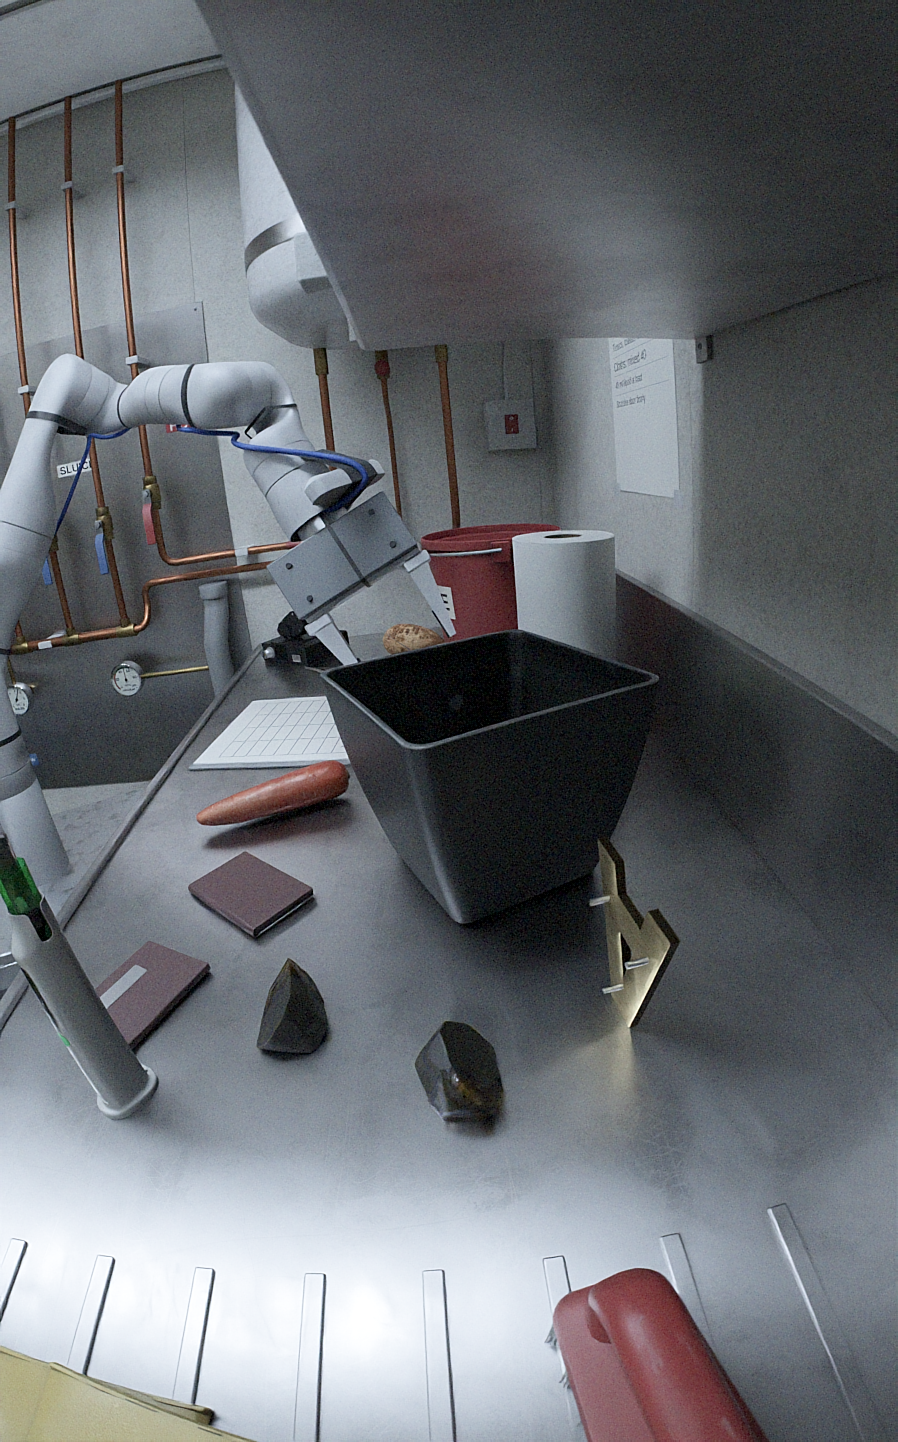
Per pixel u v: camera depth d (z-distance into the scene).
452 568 0.881
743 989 0.363
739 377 0.441
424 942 0.440
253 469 0.591
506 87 0.113
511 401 1.082
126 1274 0.210
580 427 0.934
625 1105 0.299
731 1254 0.210
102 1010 0.293
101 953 0.436
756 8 0.073
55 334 0.990
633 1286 0.152
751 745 0.493
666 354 0.565
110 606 1.206
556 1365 0.175
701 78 0.103
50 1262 0.208
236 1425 0.149
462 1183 0.265
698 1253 0.214
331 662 1.103
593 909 0.456
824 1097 0.278
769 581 0.458
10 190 0.812
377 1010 0.381
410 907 0.478
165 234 0.942
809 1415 0.133
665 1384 0.117
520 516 1.208
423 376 1.095
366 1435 0.149
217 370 0.549
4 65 0.594
